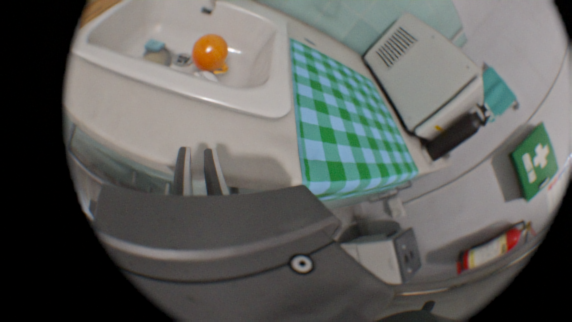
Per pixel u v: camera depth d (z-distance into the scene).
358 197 0.634
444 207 0.631
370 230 0.980
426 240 0.617
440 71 0.377
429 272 0.456
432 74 0.399
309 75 0.321
